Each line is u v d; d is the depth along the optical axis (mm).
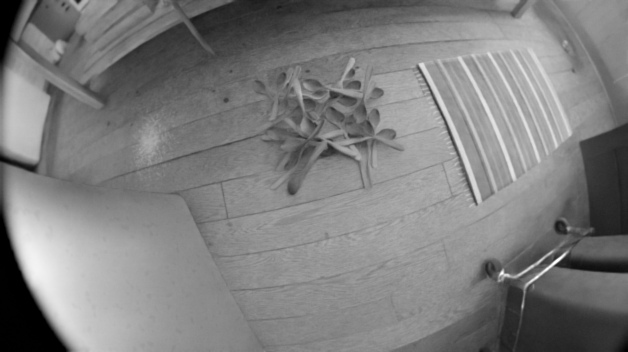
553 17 1092
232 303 431
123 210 262
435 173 642
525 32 922
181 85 677
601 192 541
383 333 480
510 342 295
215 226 550
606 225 461
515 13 915
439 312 505
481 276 544
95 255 131
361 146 653
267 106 672
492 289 526
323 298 513
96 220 173
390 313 505
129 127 610
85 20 301
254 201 585
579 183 663
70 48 759
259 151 629
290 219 578
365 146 656
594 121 801
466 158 654
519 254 566
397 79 729
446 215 605
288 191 597
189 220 490
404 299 521
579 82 881
